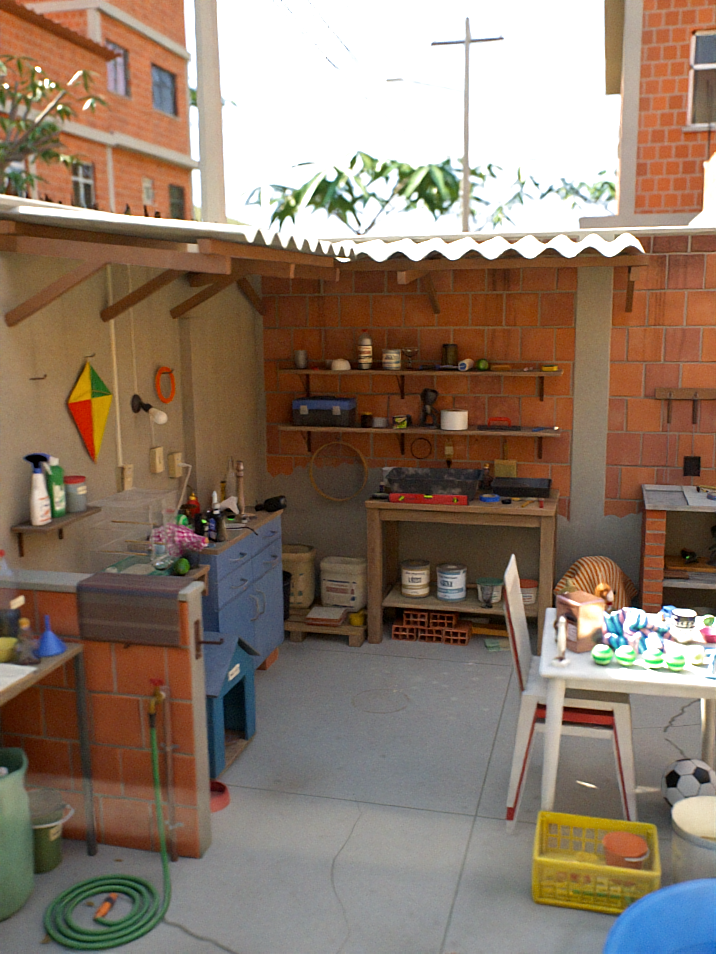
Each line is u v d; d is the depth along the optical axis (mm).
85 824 3364
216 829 3549
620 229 5209
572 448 5494
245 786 3860
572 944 2896
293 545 5933
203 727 3341
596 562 5300
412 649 5354
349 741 4244
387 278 5583
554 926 2980
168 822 3345
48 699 3394
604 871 3002
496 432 5335
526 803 3707
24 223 3379
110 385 4155
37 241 3314
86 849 3426
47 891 3185
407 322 5600
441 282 5509
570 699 3389
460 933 2951
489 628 5570
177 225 3254
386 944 2906
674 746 4166
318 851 3398
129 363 4314
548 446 5532
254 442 5910
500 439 5595
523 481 5575
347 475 5867
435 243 5207
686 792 3504
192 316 4958
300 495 5970
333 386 5788
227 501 4893
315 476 5921
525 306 5415
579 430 5465
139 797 3373
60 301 3754
